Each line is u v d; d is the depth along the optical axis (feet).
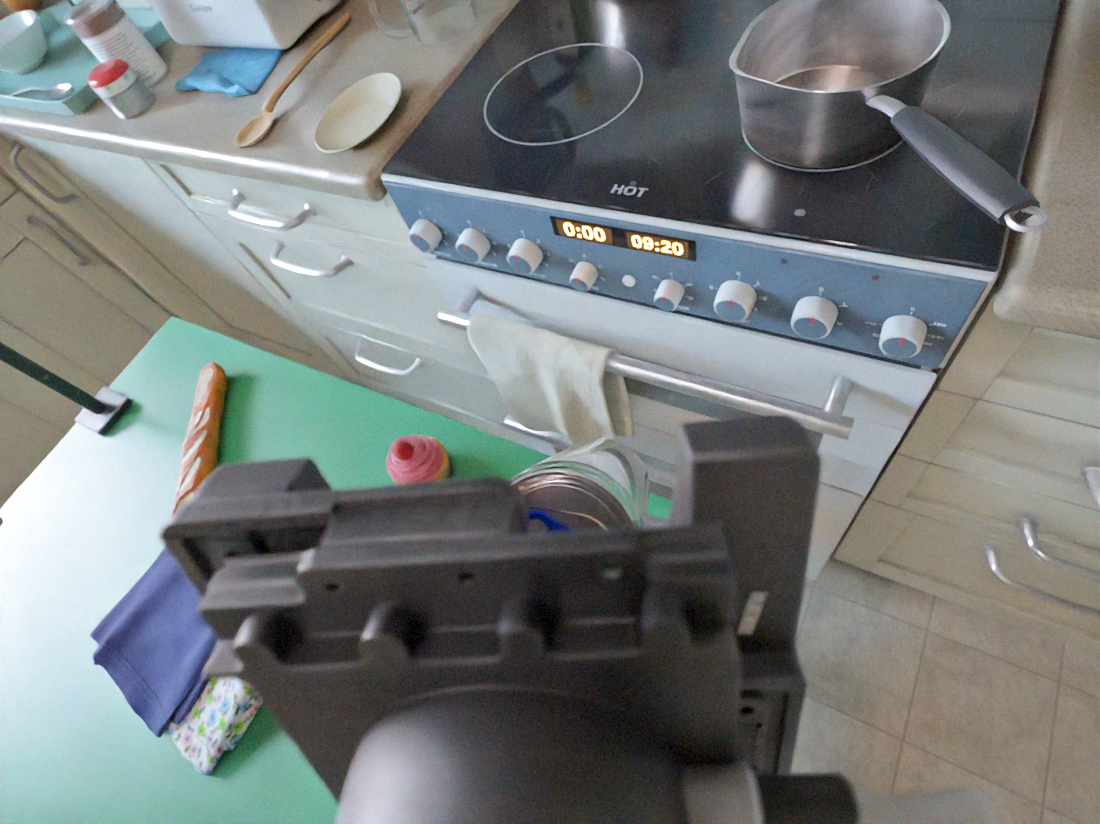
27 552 2.389
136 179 3.549
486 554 0.263
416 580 0.273
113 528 2.345
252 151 2.468
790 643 0.381
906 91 1.470
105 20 2.787
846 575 3.847
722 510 0.319
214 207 3.301
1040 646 3.418
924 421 2.045
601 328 2.319
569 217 1.875
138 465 2.487
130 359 5.218
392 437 2.244
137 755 1.854
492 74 2.326
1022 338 1.575
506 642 0.267
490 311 2.626
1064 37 1.716
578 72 2.191
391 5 2.859
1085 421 1.716
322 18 2.973
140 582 2.121
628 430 2.770
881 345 1.618
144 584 2.097
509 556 0.261
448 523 0.289
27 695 2.056
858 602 3.752
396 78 2.368
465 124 2.195
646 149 1.882
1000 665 3.417
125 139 2.838
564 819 0.243
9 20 3.576
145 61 2.972
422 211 2.230
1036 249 1.377
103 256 4.770
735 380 2.195
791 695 0.377
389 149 2.244
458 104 2.275
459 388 4.037
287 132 2.479
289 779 1.711
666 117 1.938
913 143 1.286
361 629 0.297
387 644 0.272
